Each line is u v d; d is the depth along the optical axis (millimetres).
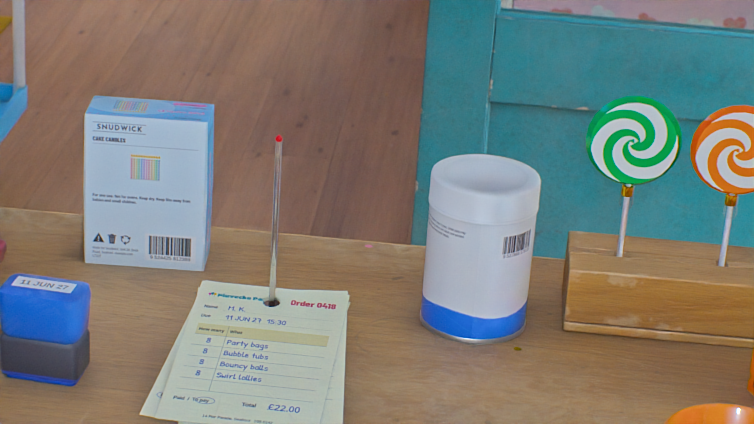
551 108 2953
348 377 1263
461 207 1281
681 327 1337
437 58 2925
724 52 2881
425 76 2938
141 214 1382
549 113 2956
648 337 1342
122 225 1386
